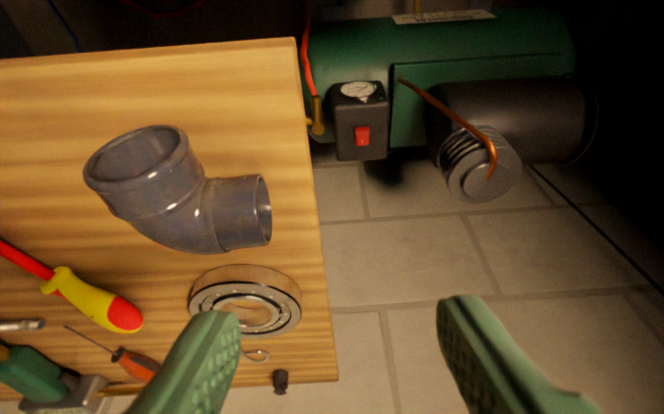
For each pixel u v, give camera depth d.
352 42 0.644
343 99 0.576
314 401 0.492
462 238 0.712
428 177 0.877
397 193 0.837
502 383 0.058
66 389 0.432
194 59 0.181
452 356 0.080
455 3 0.878
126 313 0.321
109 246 0.280
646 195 0.775
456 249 0.691
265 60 0.183
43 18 0.865
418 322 0.577
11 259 0.262
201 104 0.199
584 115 0.521
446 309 0.083
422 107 0.658
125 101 0.195
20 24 0.873
